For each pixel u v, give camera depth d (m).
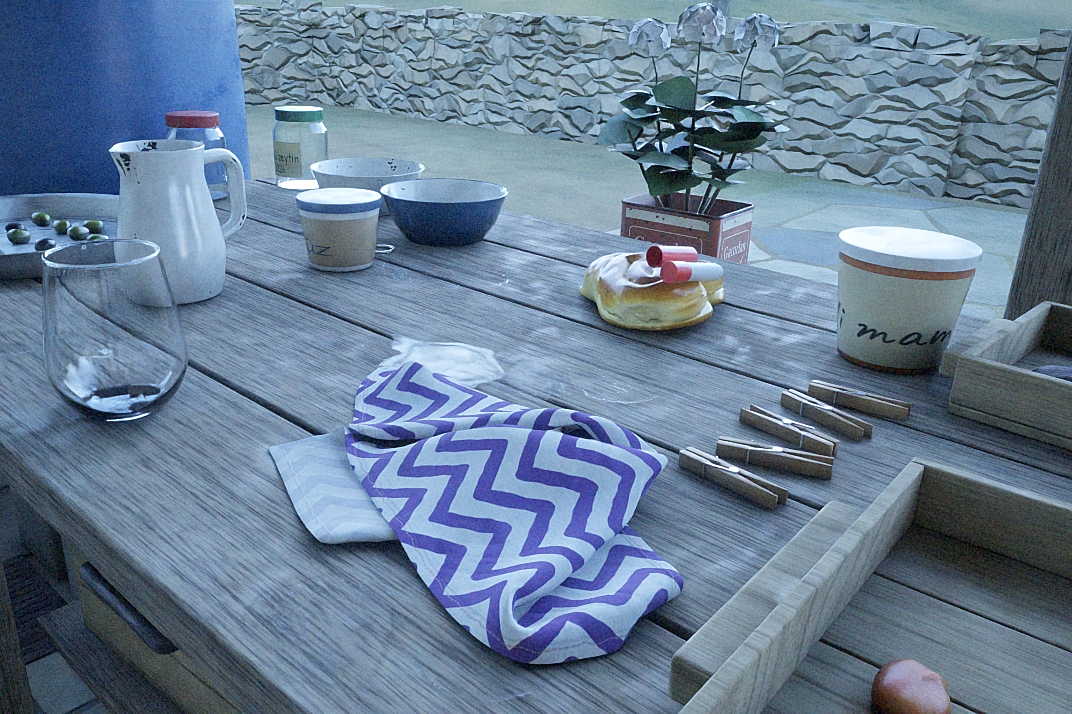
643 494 0.504
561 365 0.712
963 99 5.499
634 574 0.438
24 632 1.545
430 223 1.026
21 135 1.267
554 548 0.439
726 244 1.149
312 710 0.355
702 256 1.049
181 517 0.485
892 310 0.692
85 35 1.241
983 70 5.441
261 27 9.428
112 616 1.191
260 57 9.490
